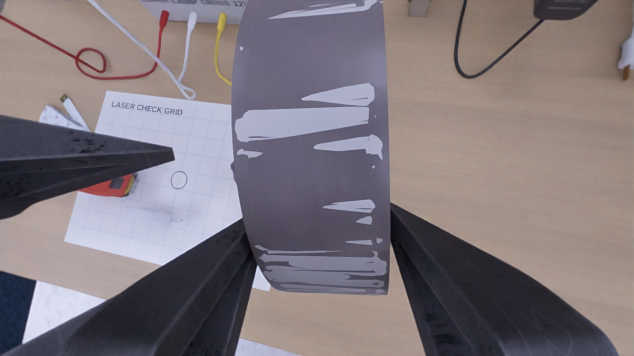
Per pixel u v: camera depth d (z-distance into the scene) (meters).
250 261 0.112
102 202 0.419
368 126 0.084
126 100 0.439
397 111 0.366
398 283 0.336
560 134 0.330
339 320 0.341
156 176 0.411
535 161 0.330
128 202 0.412
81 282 0.406
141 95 0.436
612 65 0.332
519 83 0.346
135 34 0.455
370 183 0.087
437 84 0.363
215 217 0.386
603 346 0.054
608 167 0.317
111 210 0.415
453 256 0.082
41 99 0.468
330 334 0.340
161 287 0.077
